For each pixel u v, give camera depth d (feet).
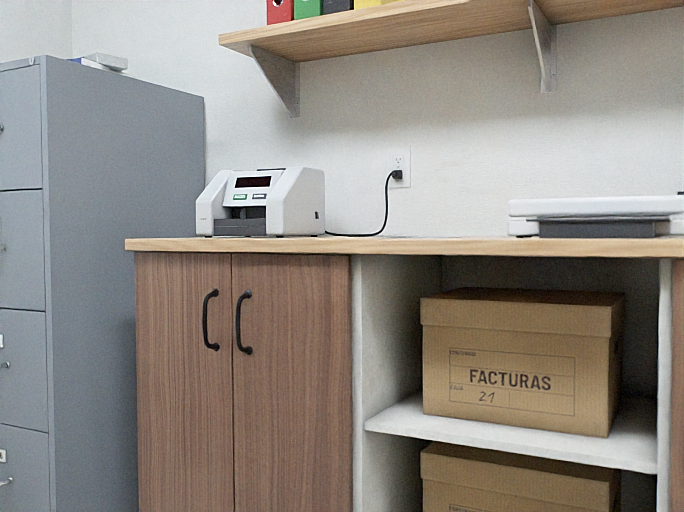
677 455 3.599
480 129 5.879
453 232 6.032
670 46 5.148
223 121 7.214
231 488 5.056
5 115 5.764
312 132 6.692
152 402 5.409
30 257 5.678
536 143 5.655
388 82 6.279
